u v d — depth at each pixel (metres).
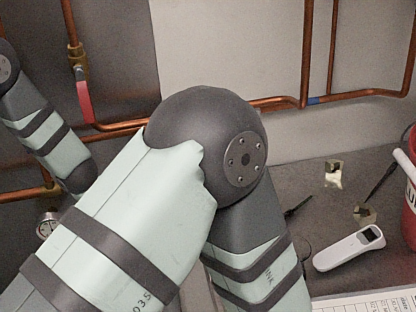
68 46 0.790
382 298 0.814
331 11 0.908
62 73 0.870
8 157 0.954
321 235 0.939
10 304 0.307
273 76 0.972
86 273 0.293
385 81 1.036
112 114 0.945
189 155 0.324
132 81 0.911
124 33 0.850
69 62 0.801
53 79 0.874
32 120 0.690
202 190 0.332
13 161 0.962
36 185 1.010
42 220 0.991
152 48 0.878
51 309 0.286
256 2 0.868
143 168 0.332
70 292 0.287
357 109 1.067
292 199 1.018
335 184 1.043
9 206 1.029
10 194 0.945
